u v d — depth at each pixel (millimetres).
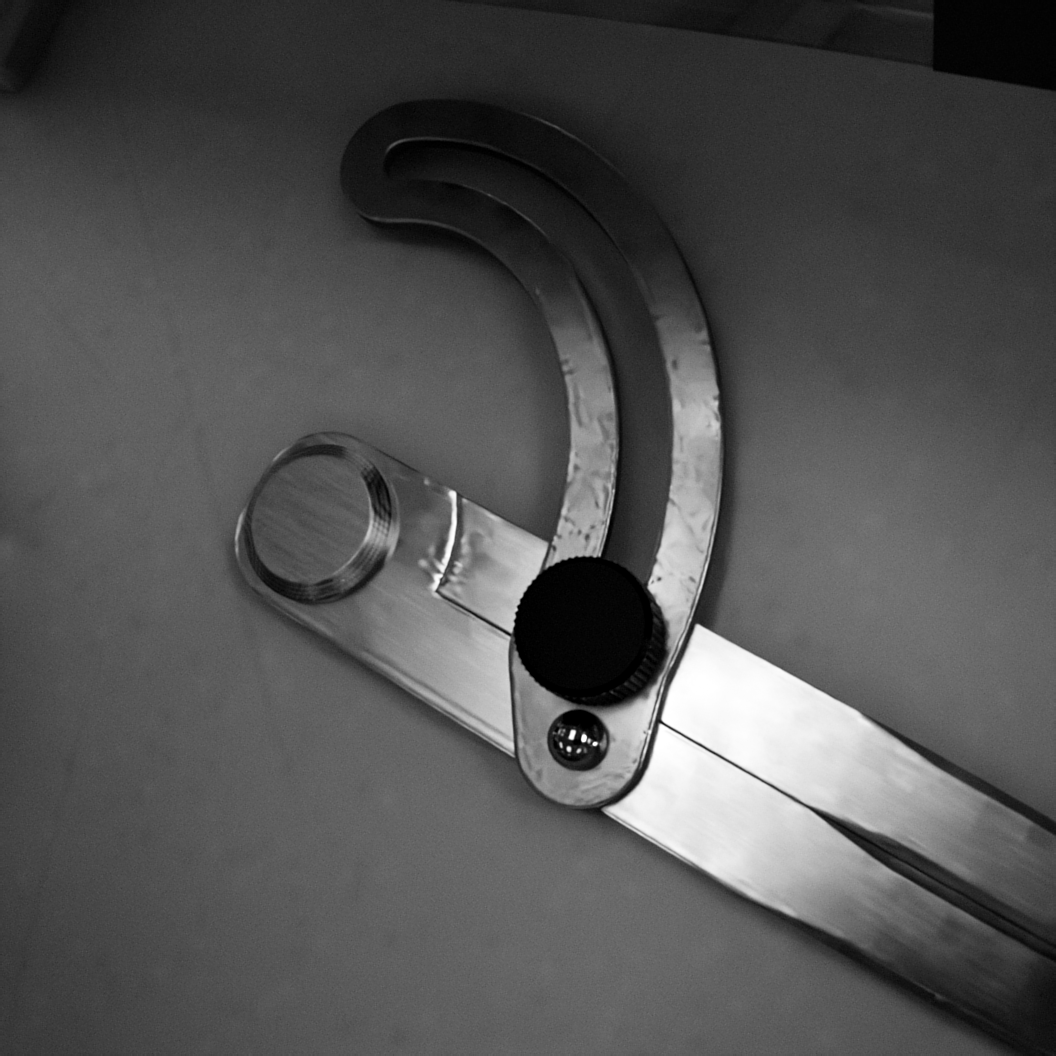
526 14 131
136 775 120
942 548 105
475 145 122
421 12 134
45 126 146
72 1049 114
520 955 105
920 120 115
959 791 96
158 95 142
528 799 109
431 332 123
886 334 111
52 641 126
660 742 104
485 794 110
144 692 122
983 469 105
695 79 123
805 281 114
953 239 111
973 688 101
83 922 117
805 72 120
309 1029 109
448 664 111
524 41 130
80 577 127
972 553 104
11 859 121
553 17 129
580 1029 102
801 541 108
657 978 102
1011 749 99
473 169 127
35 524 131
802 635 106
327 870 112
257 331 129
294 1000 110
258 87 138
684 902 103
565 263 116
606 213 116
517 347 120
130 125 142
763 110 120
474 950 107
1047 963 91
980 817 95
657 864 104
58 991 116
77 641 126
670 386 110
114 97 144
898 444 108
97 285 137
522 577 111
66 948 117
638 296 118
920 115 115
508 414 119
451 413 121
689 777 102
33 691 126
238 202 134
